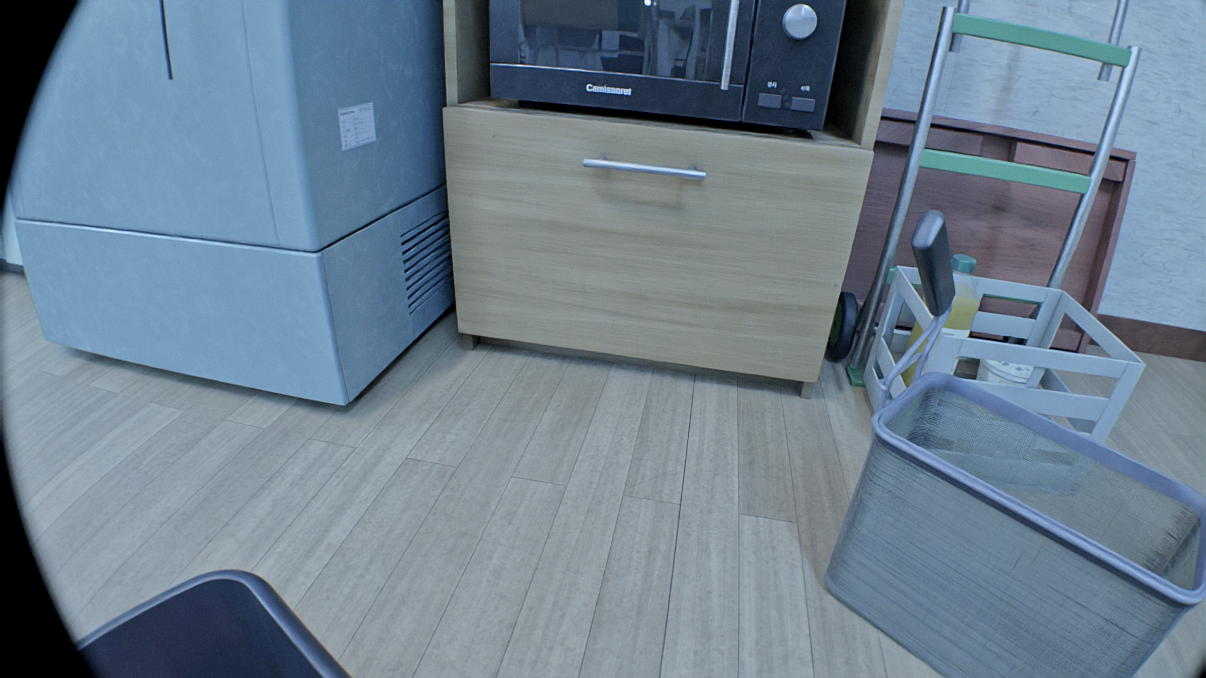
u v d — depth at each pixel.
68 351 0.877
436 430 0.809
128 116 0.631
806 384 0.948
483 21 0.856
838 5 0.682
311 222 0.667
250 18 0.561
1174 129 1.025
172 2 0.560
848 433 0.883
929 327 0.565
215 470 0.688
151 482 0.652
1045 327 0.915
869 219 1.154
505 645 0.531
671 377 0.987
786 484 0.769
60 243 0.740
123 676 0.299
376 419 0.817
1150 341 1.227
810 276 0.842
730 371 0.991
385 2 0.733
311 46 0.608
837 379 1.027
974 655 0.494
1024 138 1.041
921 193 1.127
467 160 0.834
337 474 0.711
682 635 0.558
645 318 0.911
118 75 0.607
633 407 0.898
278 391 0.795
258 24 0.563
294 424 0.788
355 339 0.793
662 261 0.864
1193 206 1.083
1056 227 1.109
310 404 0.832
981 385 0.723
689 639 0.554
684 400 0.927
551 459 0.775
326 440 0.766
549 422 0.847
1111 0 0.946
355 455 0.746
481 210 0.867
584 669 0.517
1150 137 1.042
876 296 0.968
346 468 0.722
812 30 0.680
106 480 0.640
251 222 0.675
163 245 0.711
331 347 0.744
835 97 0.985
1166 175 1.068
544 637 0.543
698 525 0.691
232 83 0.596
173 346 0.791
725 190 0.802
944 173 1.111
